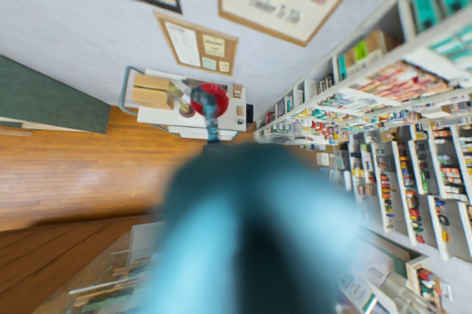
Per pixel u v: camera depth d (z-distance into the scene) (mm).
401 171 1391
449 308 1151
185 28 483
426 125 947
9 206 1002
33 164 1077
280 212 65
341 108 802
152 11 424
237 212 58
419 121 967
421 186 1237
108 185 1210
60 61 690
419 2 330
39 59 678
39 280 583
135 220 1107
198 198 60
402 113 822
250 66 692
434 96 607
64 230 946
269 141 71
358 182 1814
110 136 1271
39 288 549
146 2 398
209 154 97
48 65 725
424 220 1312
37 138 1108
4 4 422
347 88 561
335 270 70
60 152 1140
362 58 457
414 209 1305
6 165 1029
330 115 926
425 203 1311
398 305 558
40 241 828
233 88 845
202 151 109
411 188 1410
